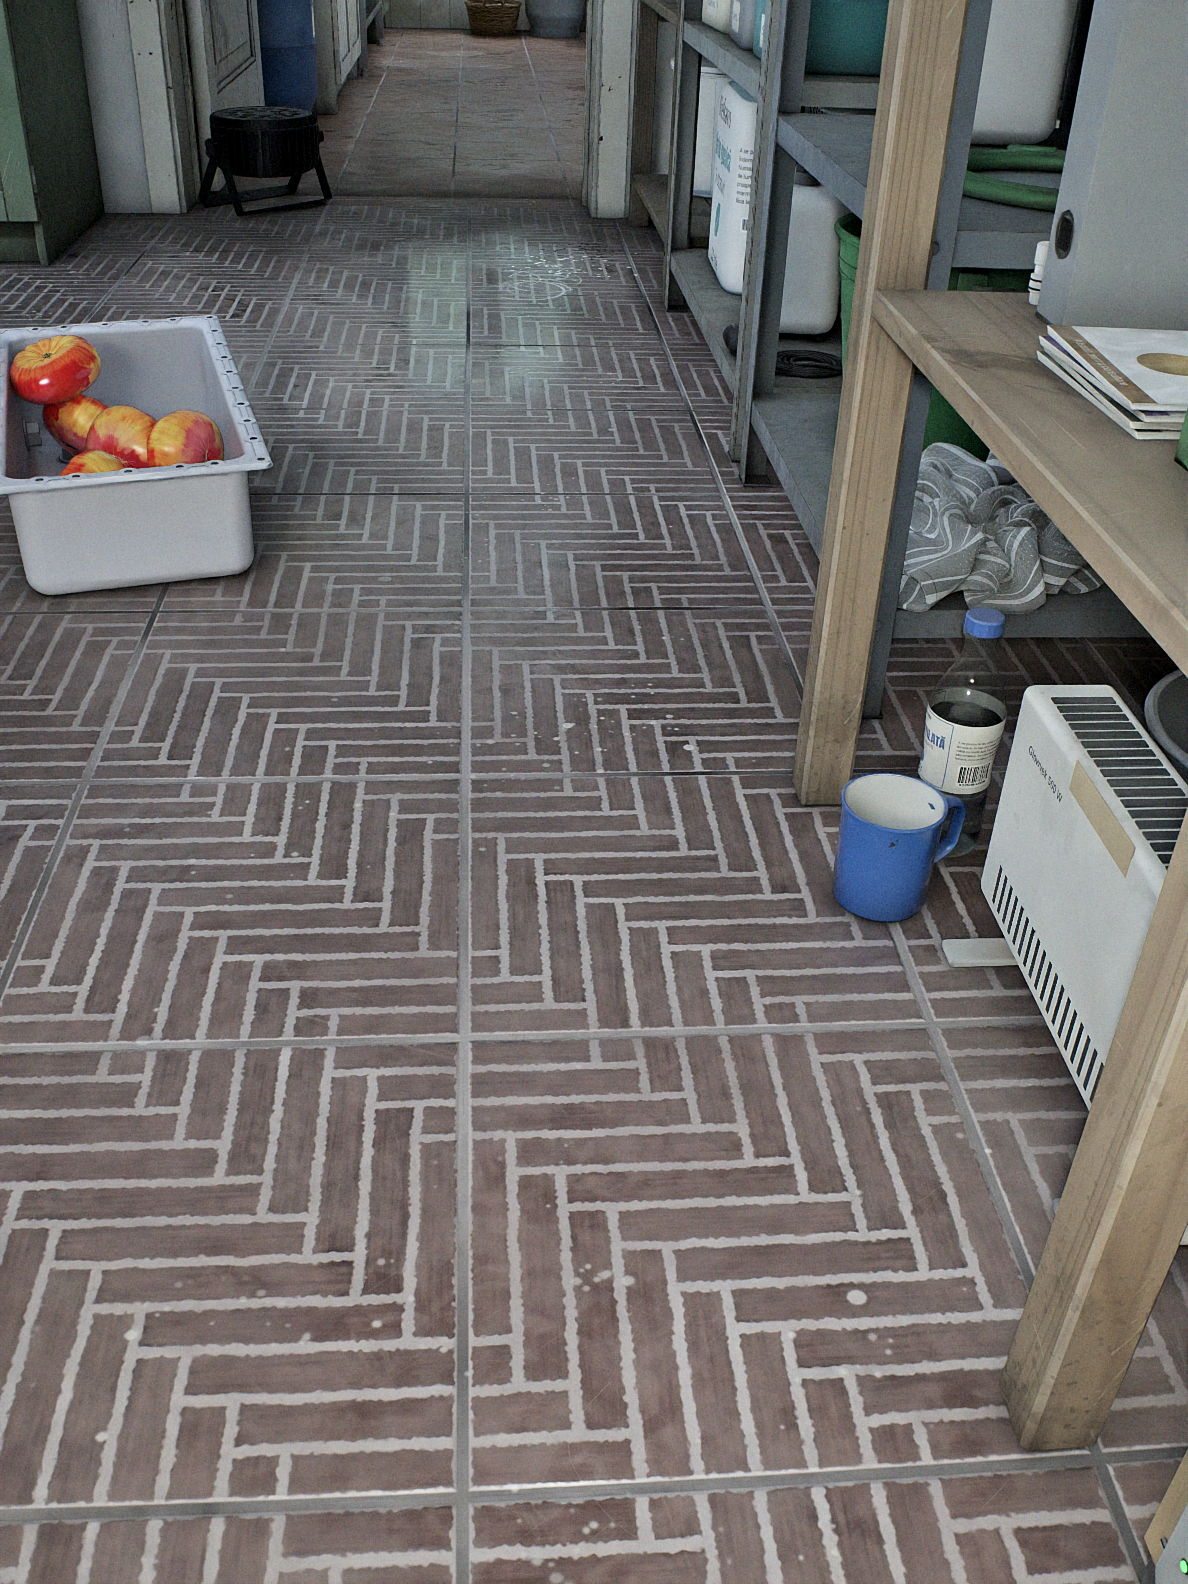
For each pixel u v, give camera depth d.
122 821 1.221
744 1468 0.744
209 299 2.648
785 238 1.777
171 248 2.985
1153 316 0.926
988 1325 0.823
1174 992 0.579
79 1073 0.969
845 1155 0.930
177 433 1.695
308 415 2.112
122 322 1.918
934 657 1.524
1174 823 0.875
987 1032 1.033
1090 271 0.906
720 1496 0.730
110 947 1.081
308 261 2.916
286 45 4.172
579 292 2.765
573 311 2.646
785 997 1.059
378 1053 0.996
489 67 5.840
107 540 1.548
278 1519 0.712
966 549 1.352
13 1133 0.921
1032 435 0.758
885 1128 0.951
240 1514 0.713
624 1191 0.899
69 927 1.099
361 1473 0.734
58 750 1.313
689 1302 0.831
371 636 1.523
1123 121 0.856
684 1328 0.816
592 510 1.836
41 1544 0.695
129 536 1.554
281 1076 0.974
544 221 3.309
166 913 1.118
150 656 1.470
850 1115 0.960
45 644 1.486
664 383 2.295
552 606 1.597
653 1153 0.927
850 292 1.620
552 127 4.518
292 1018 1.023
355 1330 0.807
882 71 0.970
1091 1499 0.733
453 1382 0.781
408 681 1.443
